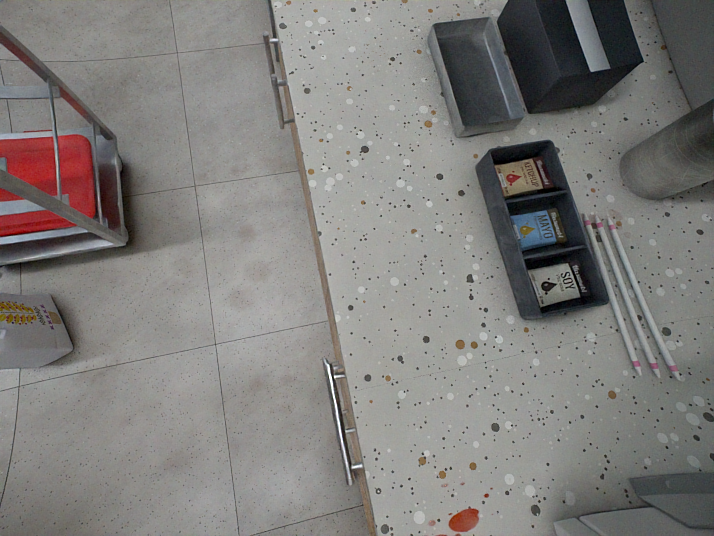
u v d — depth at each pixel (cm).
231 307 140.2
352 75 62.1
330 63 62.3
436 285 55.1
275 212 149.8
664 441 52.5
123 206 146.0
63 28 161.2
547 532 48.8
